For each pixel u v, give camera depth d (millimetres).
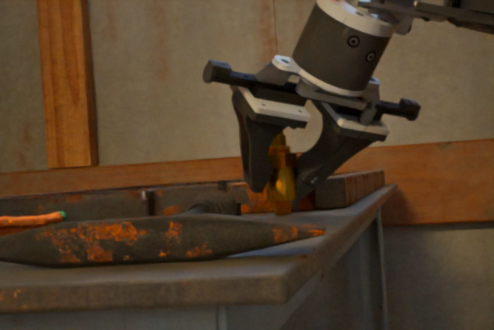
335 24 548
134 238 327
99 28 1623
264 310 404
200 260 327
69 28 1593
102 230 329
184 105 1590
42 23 1603
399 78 1511
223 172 1534
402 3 559
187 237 325
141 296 277
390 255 1515
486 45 1481
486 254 1482
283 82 575
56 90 1598
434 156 1460
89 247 329
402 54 1509
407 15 550
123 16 1613
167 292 275
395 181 1473
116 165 1577
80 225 332
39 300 284
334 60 556
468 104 1487
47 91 1602
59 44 1597
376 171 1143
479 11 508
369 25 544
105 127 1621
